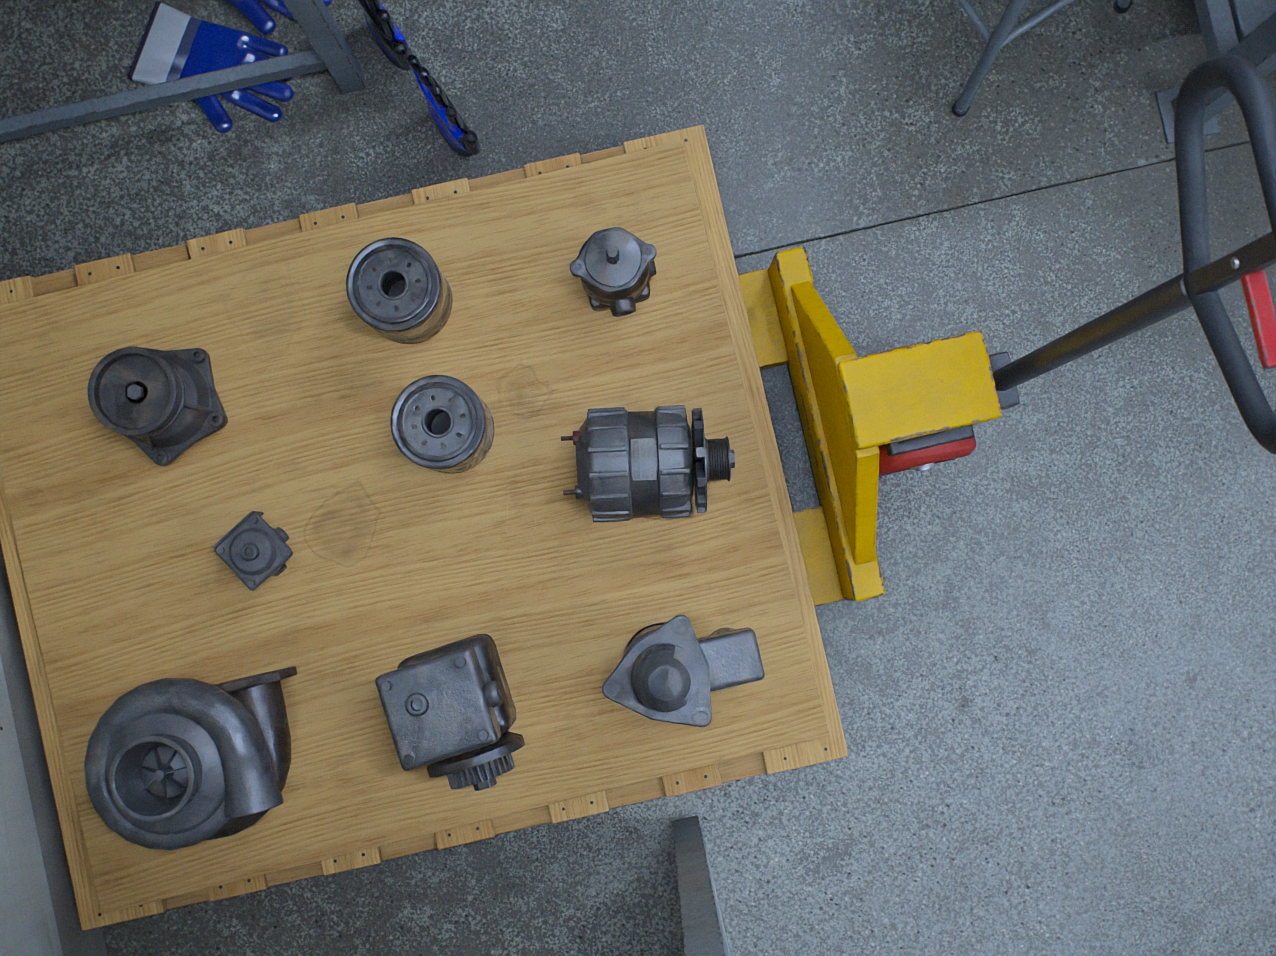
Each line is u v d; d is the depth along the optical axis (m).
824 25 2.306
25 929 2.005
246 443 2.131
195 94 2.183
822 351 1.921
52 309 2.139
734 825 2.258
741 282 2.205
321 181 2.296
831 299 2.289
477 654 1.991
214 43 2.281
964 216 2.294
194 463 2.130
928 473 2.279
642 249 2.006
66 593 2.123
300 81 2.302
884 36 2.305
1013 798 2.260
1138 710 2.265
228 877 2.107
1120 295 2.289
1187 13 2.306
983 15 2.306
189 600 2.123
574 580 2.124
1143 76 2.303
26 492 2.129
